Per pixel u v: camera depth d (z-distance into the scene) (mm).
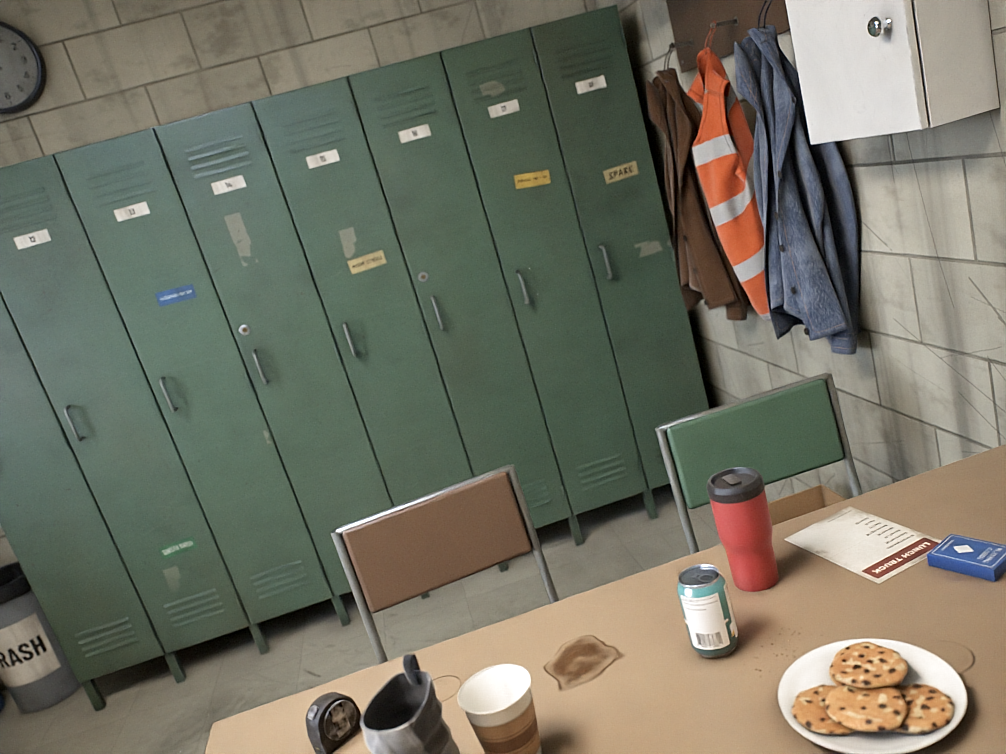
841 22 1509
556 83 2737
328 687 1299
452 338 2861
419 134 2691
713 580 1078
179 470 2787
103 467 2739
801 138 1862
